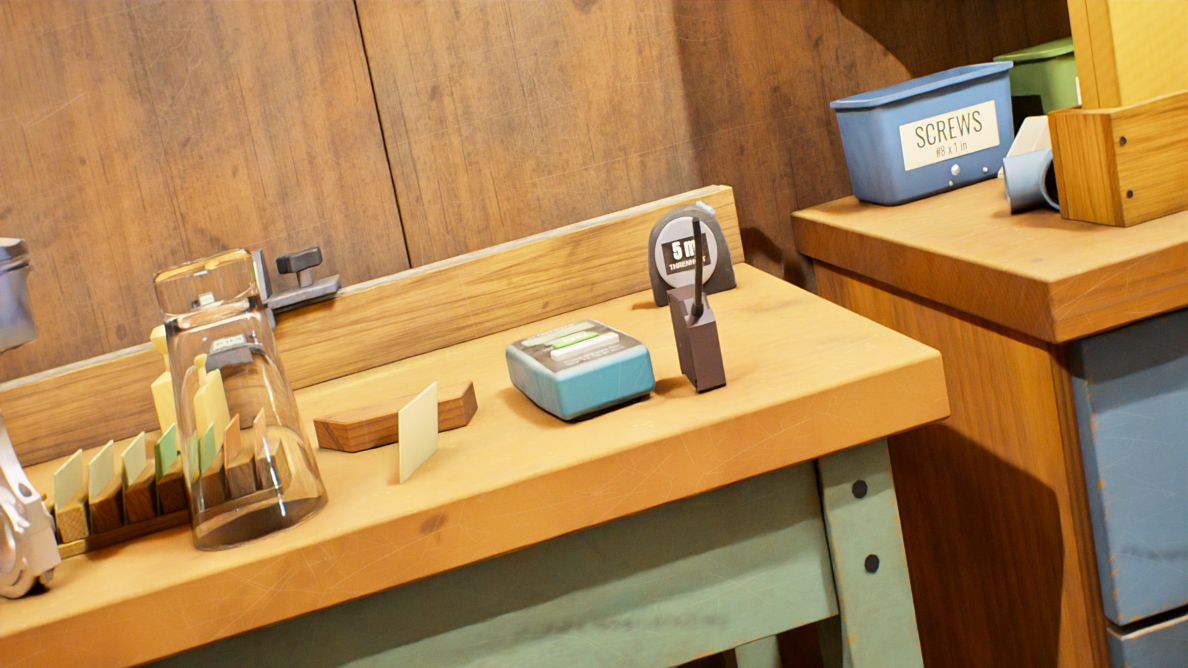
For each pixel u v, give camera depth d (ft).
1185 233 2.546
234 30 3.929
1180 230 2.581
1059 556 2.766
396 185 4.053
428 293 3.860
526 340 3.034
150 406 3.779
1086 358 2.563
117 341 3.982
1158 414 2.600
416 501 2.389
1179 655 2.668
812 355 2.677
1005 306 2.698
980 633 3.354
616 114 4.129
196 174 3.960
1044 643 2.946
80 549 2.636
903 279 3.285
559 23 4.070
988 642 3.309
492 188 4.097
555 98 4.095
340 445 2.919
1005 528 3.036
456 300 3.875
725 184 4.207
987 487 3.096
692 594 2.505
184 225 3.972
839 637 2.610
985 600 3.268
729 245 3.979
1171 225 2.644
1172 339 2.586
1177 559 2.643
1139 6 2.735
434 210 4.079
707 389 2.604
